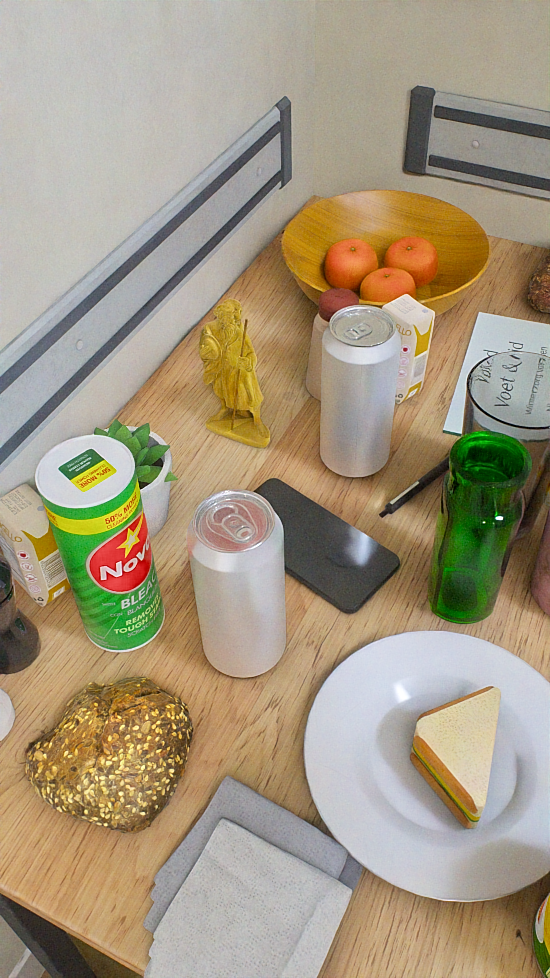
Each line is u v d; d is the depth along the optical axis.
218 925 0.542
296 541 0.752
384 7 0.973
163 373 0.922
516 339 0.940
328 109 1.089
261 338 0.959
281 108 0.987
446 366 0.919
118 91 0.735
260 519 0.582
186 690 0.668
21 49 0.621
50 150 0.683
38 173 0.679
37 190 0.684
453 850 0.570
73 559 0.607
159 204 0.848
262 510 0.587
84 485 0.574
